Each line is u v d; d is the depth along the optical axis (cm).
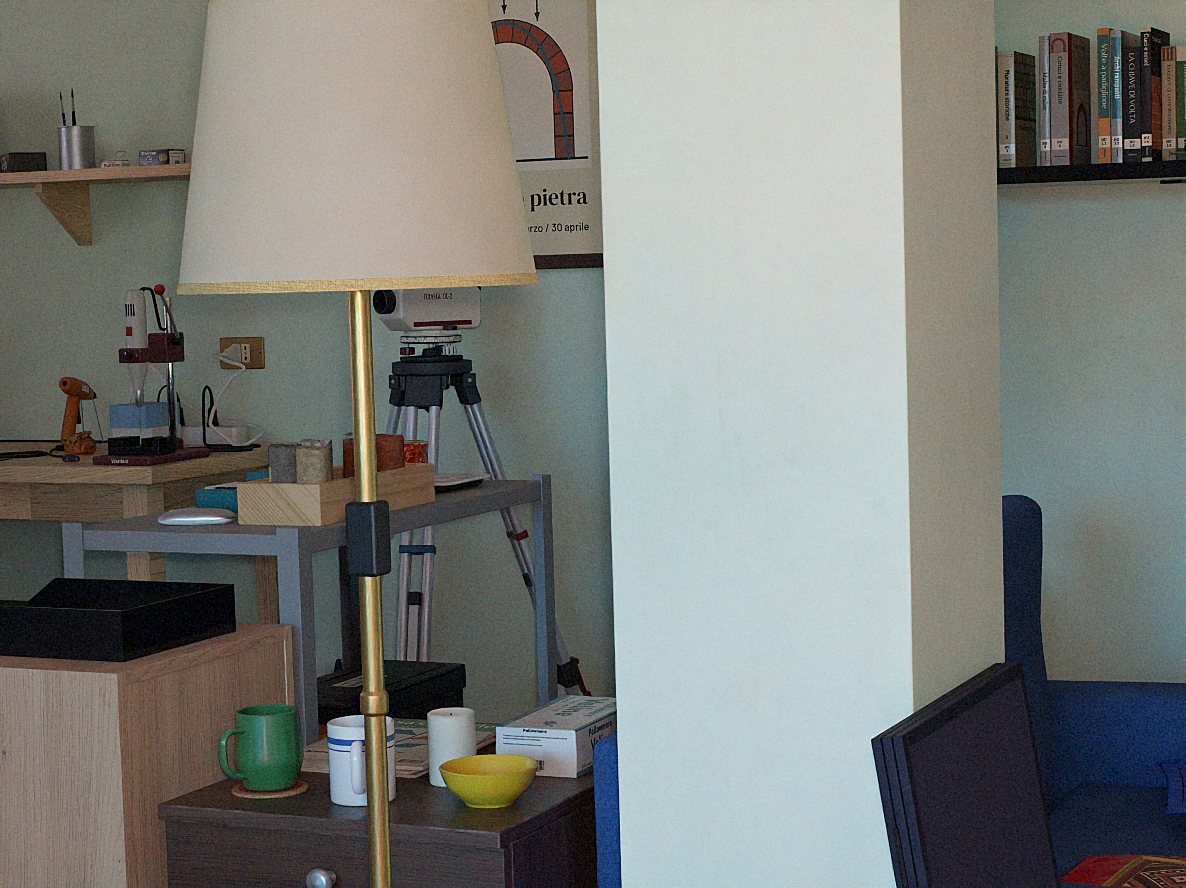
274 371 537.7
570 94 499.0
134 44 546.3
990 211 242.3
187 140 542.4
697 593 227.8
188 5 539.2
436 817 281.1
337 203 205.2
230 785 301.9
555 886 286.2
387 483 358.4
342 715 371.2
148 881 299.2
